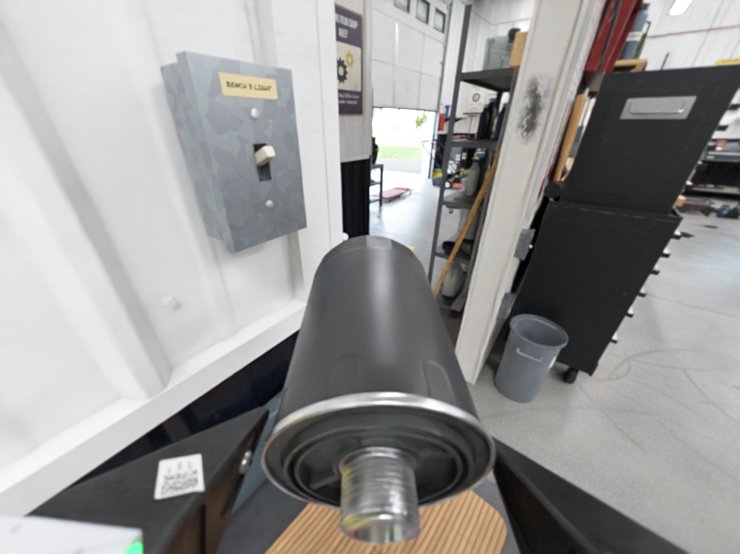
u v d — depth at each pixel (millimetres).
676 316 2156
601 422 1388
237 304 291
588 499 74
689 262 3000
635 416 1417
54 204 154
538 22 863
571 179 1221
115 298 189
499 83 1806
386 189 6305
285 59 233
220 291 268
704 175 5748
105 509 52
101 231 184
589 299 1325
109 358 206
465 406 85
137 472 62
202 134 167
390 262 140
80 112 164
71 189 162
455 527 315
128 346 204
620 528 65
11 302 165
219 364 271
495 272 1255
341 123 1794
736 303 2314
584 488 1136
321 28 249
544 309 1467
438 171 7575
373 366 85
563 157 997
